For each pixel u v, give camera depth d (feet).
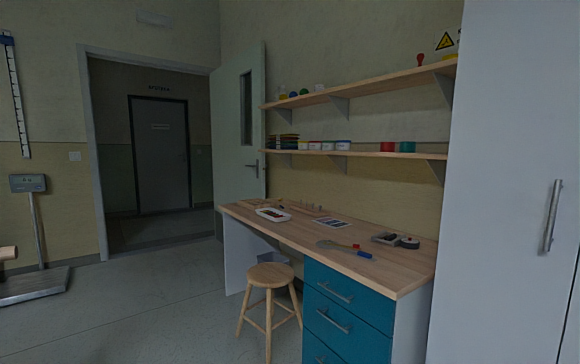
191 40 9.642
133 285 7.448
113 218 14.315
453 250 2.642
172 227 12.847
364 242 4.045
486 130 2.330
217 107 9.815
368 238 4.225
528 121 2.099
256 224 4.990
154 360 4.840
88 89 8.114
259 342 5.316
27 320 5.934
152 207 15.799
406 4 4.191
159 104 15.267
